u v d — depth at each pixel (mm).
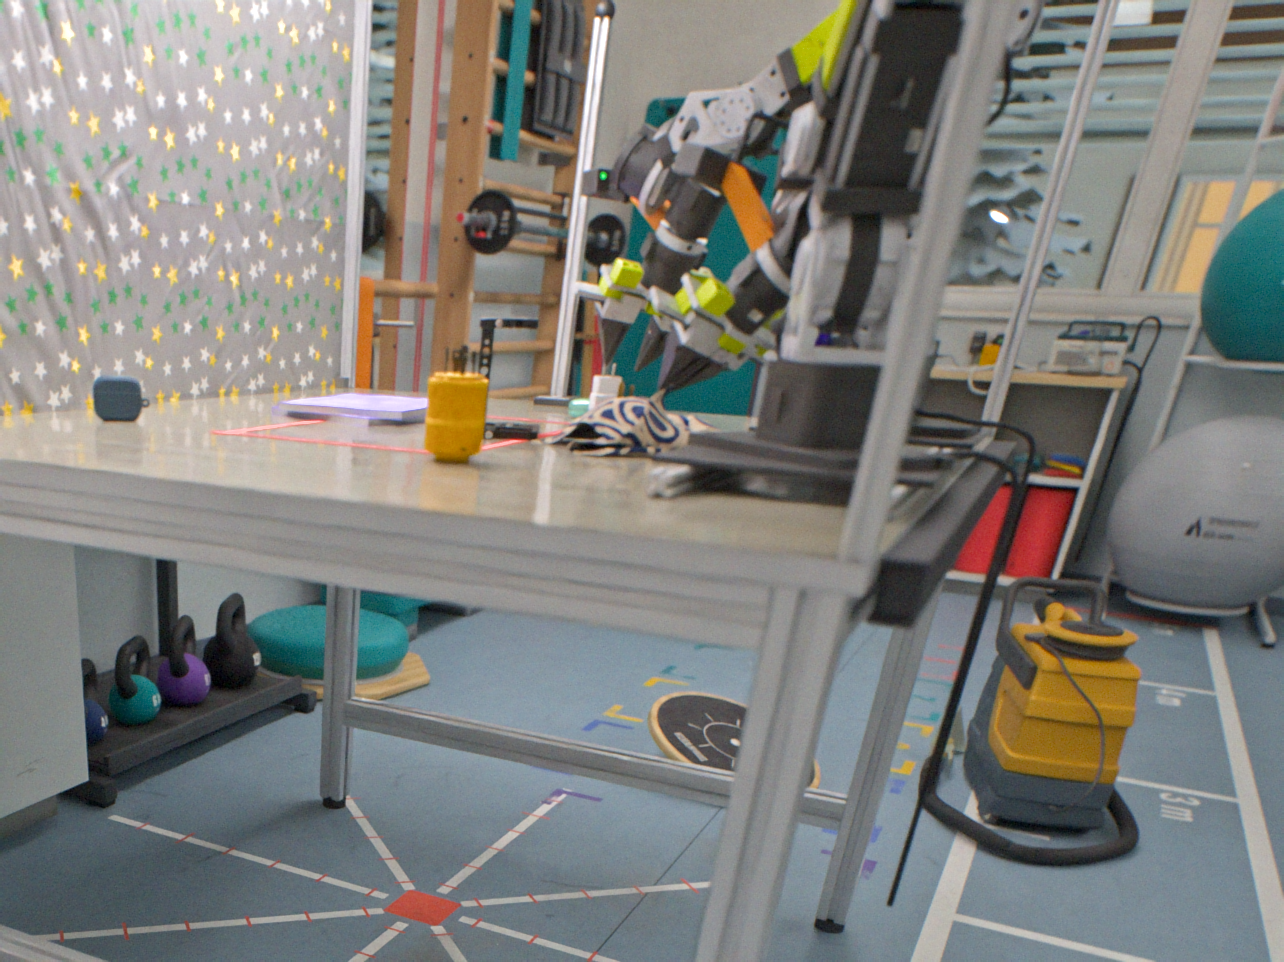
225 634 2720
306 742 2732
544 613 892
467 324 3716
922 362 707
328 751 2331
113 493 1031
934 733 2942
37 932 1889
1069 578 4558
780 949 1920
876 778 1839
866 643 3725
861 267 978
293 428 1405
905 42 889
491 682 3210
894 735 1801
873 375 1007
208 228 1650
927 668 3484
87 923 1922
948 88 909
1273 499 3686
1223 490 3730
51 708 2114
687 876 2155
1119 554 4054
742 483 1093
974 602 4316
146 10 1446
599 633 3728
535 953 1881
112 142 1456
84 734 2210
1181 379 4131
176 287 1627
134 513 1041
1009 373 1581
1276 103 3745
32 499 1091
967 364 4461
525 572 886
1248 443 3724
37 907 1965
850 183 962
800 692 823
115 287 1528
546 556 874
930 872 2205
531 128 3892
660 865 2193
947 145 658
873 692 3244
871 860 2242
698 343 1225
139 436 1276
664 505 956
